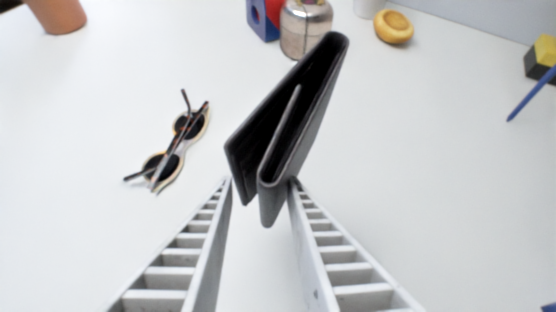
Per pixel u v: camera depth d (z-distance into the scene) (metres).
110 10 0.558
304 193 0.129
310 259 0.083
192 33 0.511
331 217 0.105
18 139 0.361
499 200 0.336
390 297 0.067
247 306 0.262
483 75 0.481
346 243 0.090
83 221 0.301
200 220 0.107
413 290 0.274
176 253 0.079
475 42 0.542
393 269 0.287
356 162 0.362
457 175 0.356
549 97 0.457
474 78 0.474
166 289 0.071
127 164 0.346
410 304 0.060
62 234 0.291
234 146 0.120
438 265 0.289
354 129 0.393
